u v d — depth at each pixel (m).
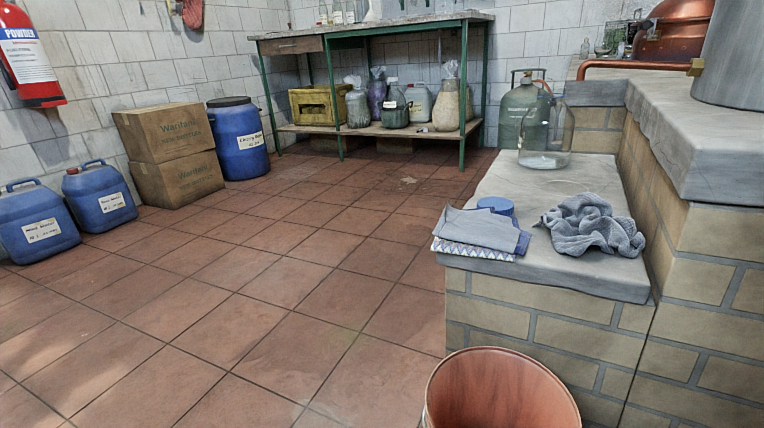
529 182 0.875
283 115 2.978
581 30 2.093
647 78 0.963
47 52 1.599
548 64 2.237
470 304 0.663
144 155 1.843
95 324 1.118
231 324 1.073
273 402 0.822
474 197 0.819
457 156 2.461
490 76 2.415
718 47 0.585
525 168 0.969
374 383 0.849
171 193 1.900
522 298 0.608
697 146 0.417
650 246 0.593
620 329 0.553
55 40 1.618
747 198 0.410
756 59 0.522
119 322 1.119
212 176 2.116
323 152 2.815
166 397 0.855
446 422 0.653
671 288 0.495
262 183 2.237
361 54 2.762
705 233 0.450
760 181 0.399
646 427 0.604
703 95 0.618
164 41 2.045
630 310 0.534
